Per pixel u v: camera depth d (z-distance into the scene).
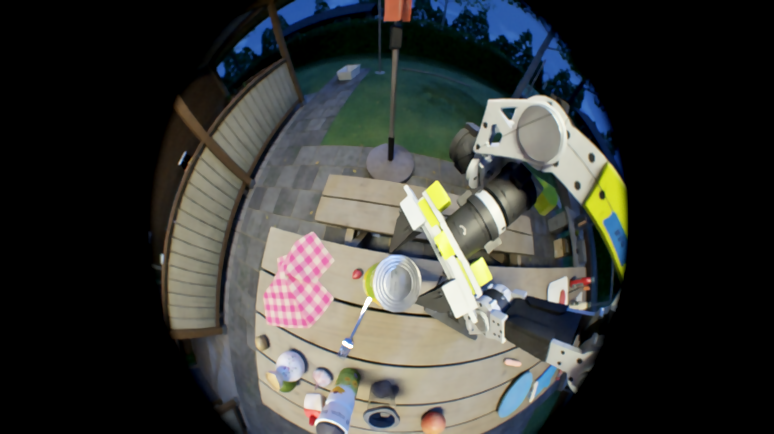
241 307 0.856
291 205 1.229
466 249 0.142
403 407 0.230
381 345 0.303
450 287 0.149
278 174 1.357
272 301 0.316
